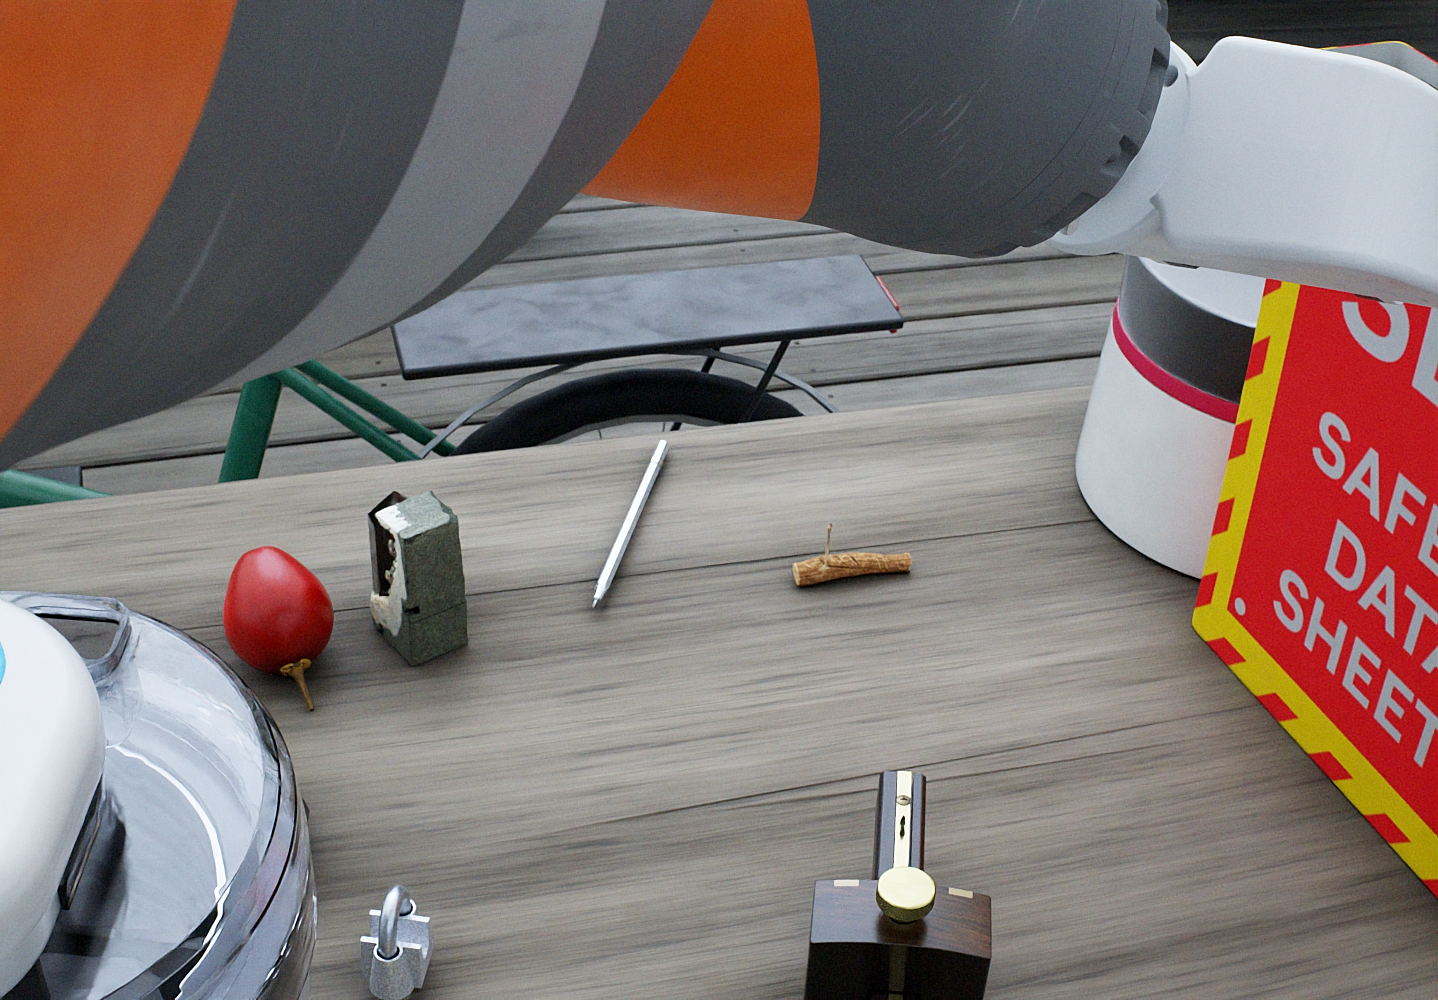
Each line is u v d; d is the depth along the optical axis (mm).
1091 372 2856
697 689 937
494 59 207
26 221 106
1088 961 804
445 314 1792
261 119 156
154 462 2568
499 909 815
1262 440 903
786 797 879
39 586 976
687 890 829
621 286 1847
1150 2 445
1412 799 841
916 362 2854
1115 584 1017
